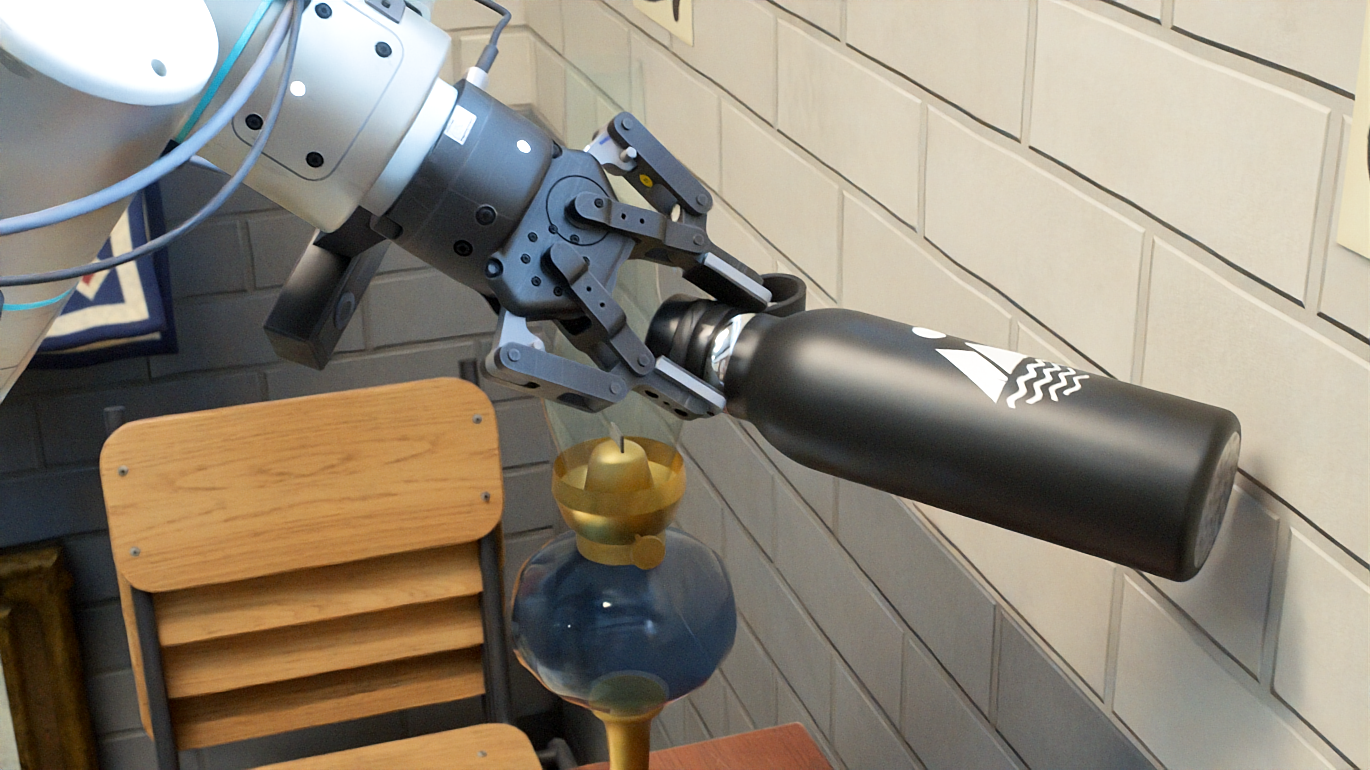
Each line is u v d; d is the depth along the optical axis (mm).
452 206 763
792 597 1394
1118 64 840
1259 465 777
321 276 873
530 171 771
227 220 1966
